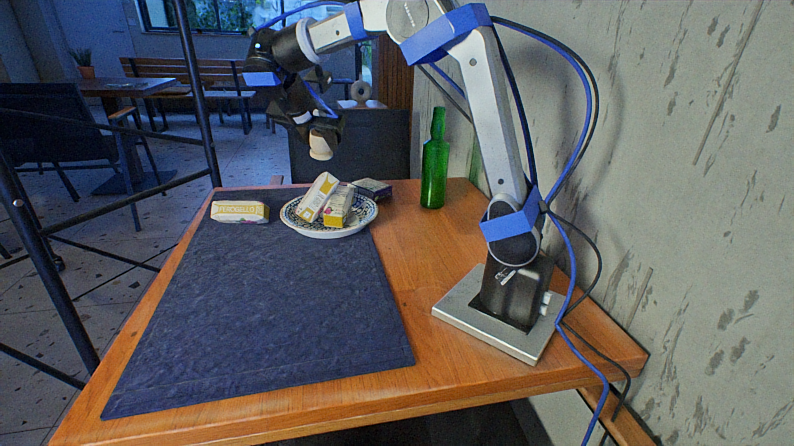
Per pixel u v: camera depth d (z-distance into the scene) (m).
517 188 0.440
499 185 0.444
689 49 0.411
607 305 0.560
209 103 5.314
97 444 0.354
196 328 0.487
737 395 0.385
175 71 3.857
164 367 0.430
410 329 0.505
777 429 0.352
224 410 0.389
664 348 0.467
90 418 0.376
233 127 4.615
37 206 2.456
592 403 0.520
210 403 0.395
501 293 0.495
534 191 0.482
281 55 0.496
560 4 0.622
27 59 4.932
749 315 0.369
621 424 0.489
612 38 0.518
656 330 0.477
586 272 0.601
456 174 1.169
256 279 0.588
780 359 0.346
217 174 1.154
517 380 0.445
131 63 3.708
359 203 0.821
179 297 0.542
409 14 0.389
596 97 0.438
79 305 1.608
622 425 0.488
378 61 3.542
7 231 2.152
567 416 0.677
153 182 2.850
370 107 3.064
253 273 0.602
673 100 0.434
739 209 0.372
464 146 1.087
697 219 0.415
